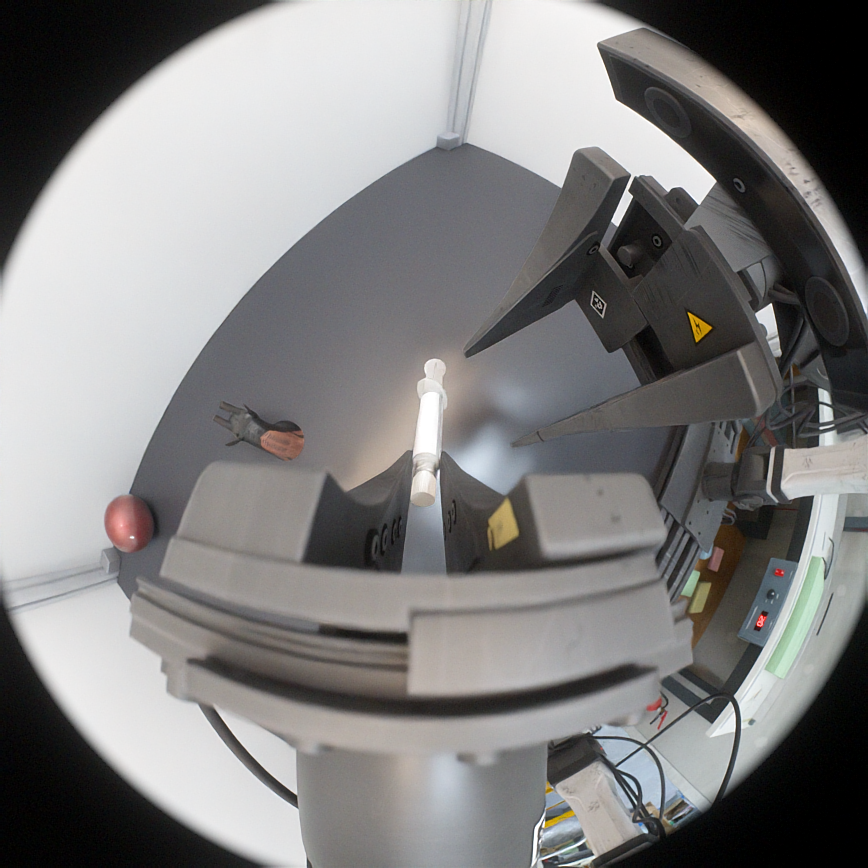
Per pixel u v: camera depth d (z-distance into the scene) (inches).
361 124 10.87
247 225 11.28
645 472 15.20
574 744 7.82
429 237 16.10
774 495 7.19
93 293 5.31
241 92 4.10
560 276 4.29
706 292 2.22
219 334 14.60
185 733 6.43
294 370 14.63
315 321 15.01
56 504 6.23
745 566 36.23
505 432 14.92
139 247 6.36
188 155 5.07
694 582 35.06
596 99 8.12
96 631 6.77
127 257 6.07
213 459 13.77
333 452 14.28
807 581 10.92
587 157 2.19
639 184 2.27
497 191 17.11
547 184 17.70
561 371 15.52
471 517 2.53
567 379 15.49
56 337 4.22
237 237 11.32
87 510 9.06
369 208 16.22
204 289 11.76
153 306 9.17
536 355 15.53
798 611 10.05
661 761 18.56
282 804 5.57
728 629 30.82
